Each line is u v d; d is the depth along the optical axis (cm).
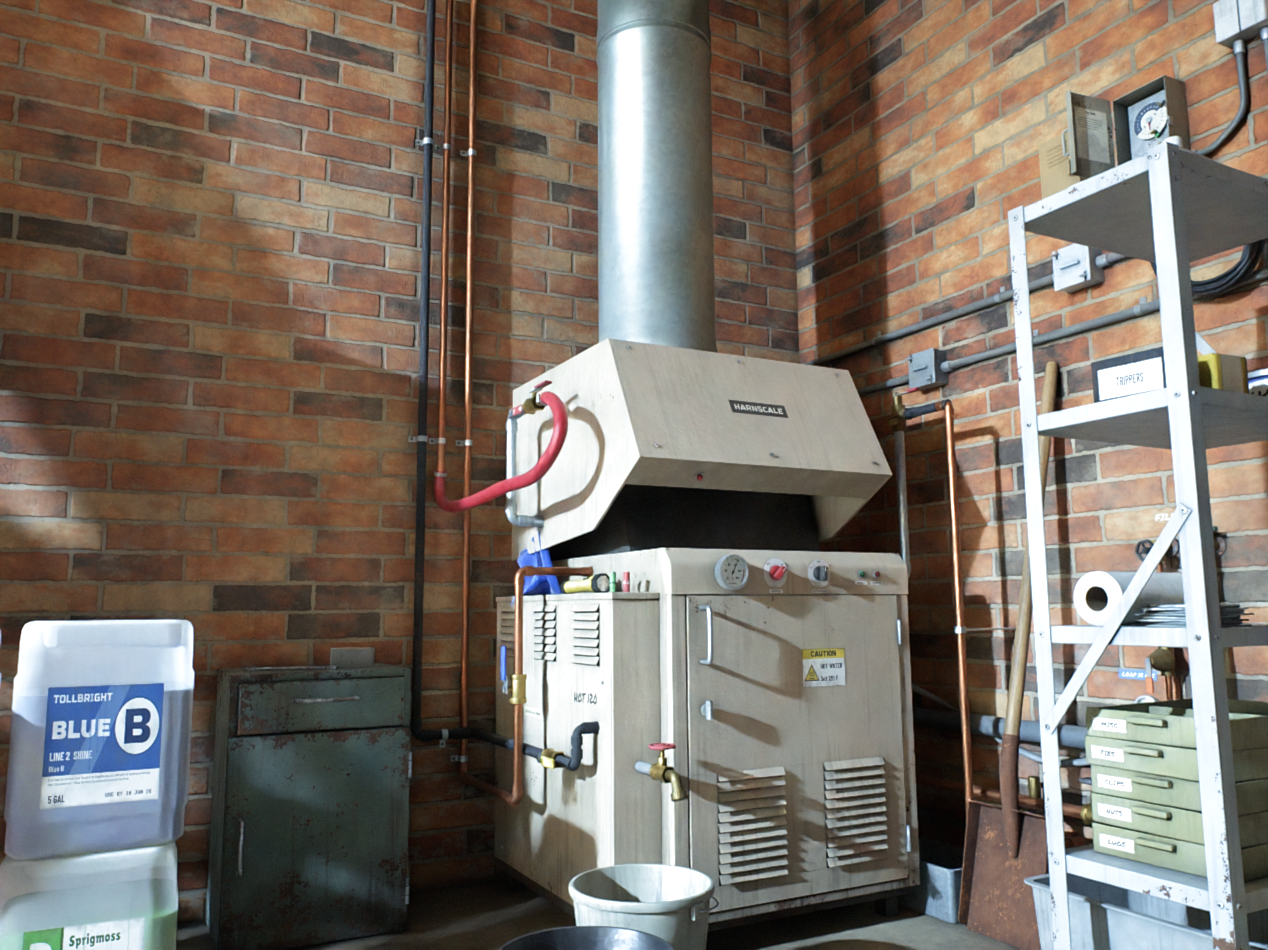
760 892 218.9
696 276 261.4
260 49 276.4
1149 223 172.9
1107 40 247.5
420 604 272.9
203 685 249.7
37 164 246.6
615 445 228.5
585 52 326.9
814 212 350.5
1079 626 158.0
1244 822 143.1
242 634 255.4
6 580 232.7
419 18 300.3
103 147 254.2
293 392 269.0
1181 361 144.8
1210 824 137.2
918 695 292.0
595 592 236.2
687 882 190.1
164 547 249.4
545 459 228.2
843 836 255.2
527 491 276.1
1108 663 237.6
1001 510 268.9
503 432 296.5
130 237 254.6
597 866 215.9
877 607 244.8
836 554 243.9
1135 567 232.7
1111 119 235.8
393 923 233.4
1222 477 215.6
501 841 267.9
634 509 248.4
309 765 229.0
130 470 247.9
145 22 262.8
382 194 287.9
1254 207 166.3
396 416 281.7
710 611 216.8
